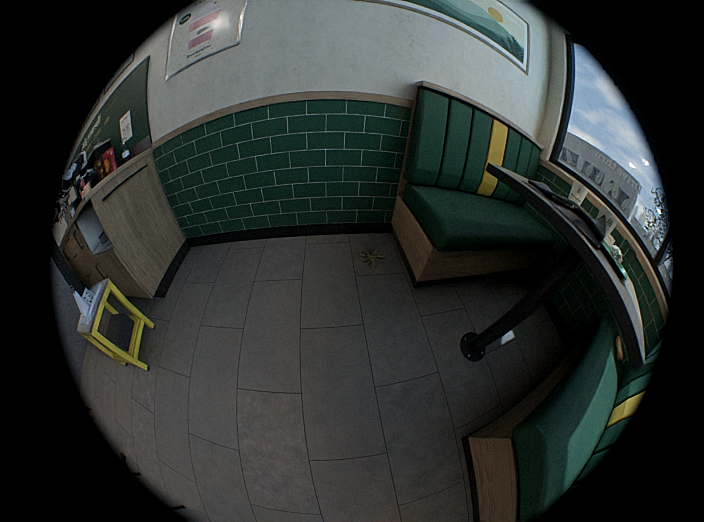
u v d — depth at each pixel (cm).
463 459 36.1
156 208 62.8
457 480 28.3
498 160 82.0
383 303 92.0
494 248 74.7
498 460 20.2
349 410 55.4
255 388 55.5
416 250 89.9
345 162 91.1
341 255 113.8
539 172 85.5
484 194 99.8
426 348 75.8
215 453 27.4
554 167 68.8
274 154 79.5
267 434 42.6
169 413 29.8
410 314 88.4
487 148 77.5
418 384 63.9
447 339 79.1
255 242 116.3
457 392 60.1
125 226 37.1
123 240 36.5
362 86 60.5
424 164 82.3
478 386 60.9
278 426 46.3
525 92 48.2
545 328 80.1
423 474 33.9
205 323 70.2
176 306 71.6
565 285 74.7
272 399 53.9
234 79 41.1
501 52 29.7
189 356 55.5
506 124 66.9
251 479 24.4
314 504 21.8
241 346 67.1
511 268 102.4
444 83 58.0
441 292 99.4
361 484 31.8
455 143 75.5
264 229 113.6
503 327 54.7
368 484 31.8
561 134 51.6
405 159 90.6
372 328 81.9
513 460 15.4
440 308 91.8
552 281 34.3
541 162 79.6
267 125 66.6
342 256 113.2
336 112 69.3
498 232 70.2
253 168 82.0
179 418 31.2
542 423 15.8
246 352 65.7
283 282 95.4
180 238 92.6
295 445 41.8
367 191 106.8
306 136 76.2
